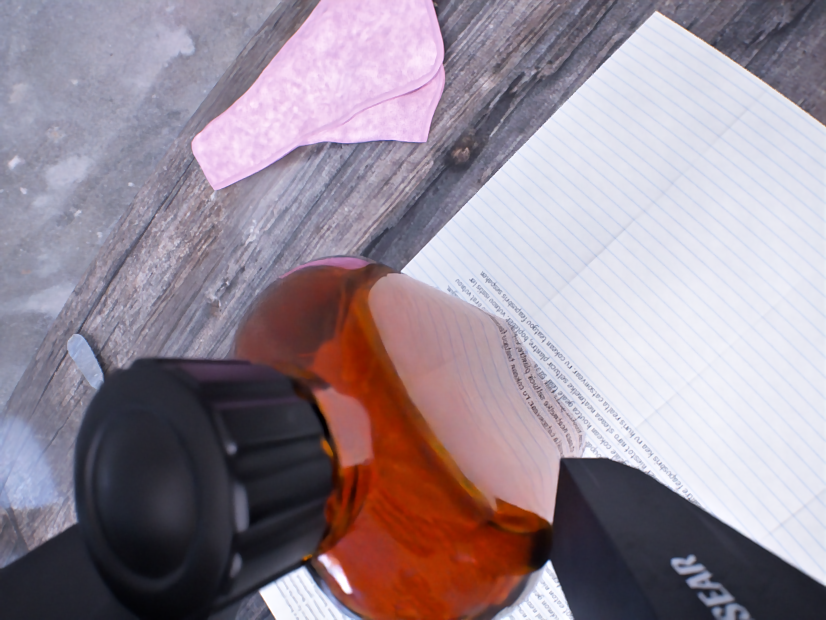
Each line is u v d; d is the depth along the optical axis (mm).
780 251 202
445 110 279
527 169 255
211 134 323
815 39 203
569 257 241
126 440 50
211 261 343
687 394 212
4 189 310
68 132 315
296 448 56
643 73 235
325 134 304
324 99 308
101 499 51
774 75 209
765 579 58
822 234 195
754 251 207
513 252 253
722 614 53
